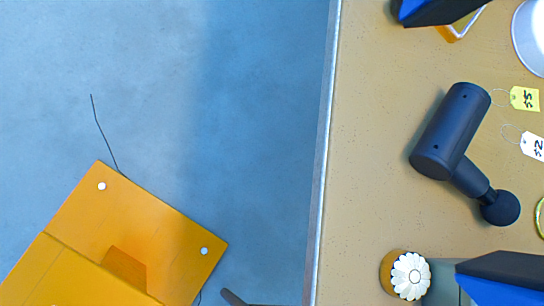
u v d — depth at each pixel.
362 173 0.451
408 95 0.480
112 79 1.090
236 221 1.150
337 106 0.450
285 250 1.185
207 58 1.173
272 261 1.170
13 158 1.001
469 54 0.513
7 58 1.019
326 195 0.436
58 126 1.039
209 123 1.156
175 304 1.068
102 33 1.094
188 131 1.136
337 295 0.428
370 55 0.470
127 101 1.096
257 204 1.174
